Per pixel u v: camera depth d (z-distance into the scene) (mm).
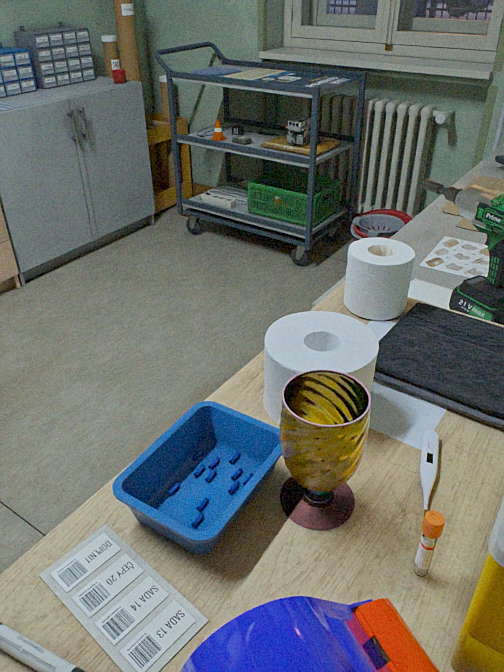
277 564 526
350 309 891
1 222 2531
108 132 2863
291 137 2711
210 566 525
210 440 652
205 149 3535
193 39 3214
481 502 584
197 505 579
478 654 416
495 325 837
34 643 453
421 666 394
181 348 2311
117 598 498
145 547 543
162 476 598
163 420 1951
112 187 3001
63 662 440
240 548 541
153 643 464
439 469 622
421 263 1347
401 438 662
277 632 357
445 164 2858
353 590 504
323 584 509
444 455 639
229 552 537
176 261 2976
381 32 2799
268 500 588
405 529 557
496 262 1063
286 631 359
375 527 559
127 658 454
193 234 3265
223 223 3050
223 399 724
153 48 3406
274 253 3047
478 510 576
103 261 2983
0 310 2573
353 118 2884
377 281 837
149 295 2677
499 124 2426
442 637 469
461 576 515
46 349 2313
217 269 2895
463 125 2723
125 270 2894
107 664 453
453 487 601
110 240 3192
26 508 1643
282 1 2999
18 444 1860
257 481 545
